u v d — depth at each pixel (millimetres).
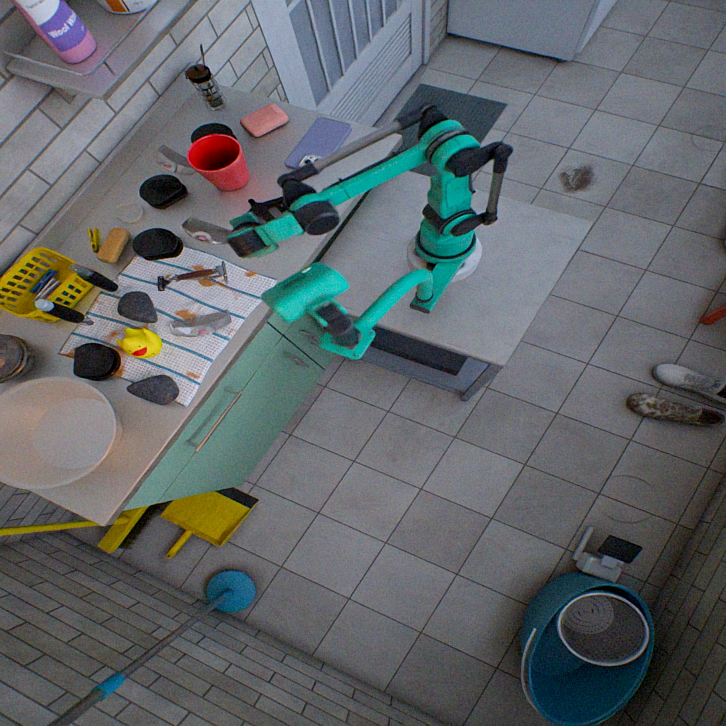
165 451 934
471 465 1680
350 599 1608
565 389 1717
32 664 1065
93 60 776
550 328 1777
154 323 985
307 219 637
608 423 1674
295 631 1598
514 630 1540
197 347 962
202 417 1046
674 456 1628
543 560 1584
